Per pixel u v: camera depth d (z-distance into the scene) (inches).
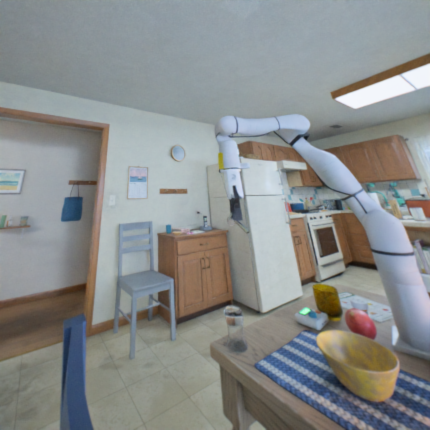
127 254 93.62
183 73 88.85
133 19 62.13
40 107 94.56
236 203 28.25
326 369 19.99
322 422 15.36
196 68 85.85
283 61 83.45
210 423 45.63
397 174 140.73
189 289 86.65
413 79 92.24
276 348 23.19
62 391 13.05
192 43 72.31
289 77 94.55
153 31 66.71
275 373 19.73
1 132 126.07
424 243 76.87
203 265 93.19
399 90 101.46
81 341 12.56
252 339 24.84
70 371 10.30
